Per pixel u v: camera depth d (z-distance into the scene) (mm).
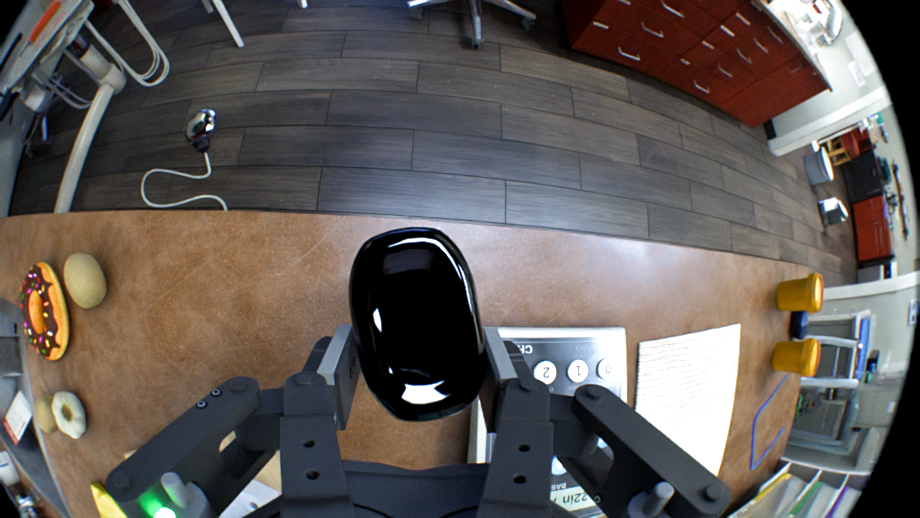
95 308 218
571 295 268
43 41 253
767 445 288
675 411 267
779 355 284
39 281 175
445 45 1257
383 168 1180
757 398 289
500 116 1249
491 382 107
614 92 1333
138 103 1086
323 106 1178
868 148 1126
